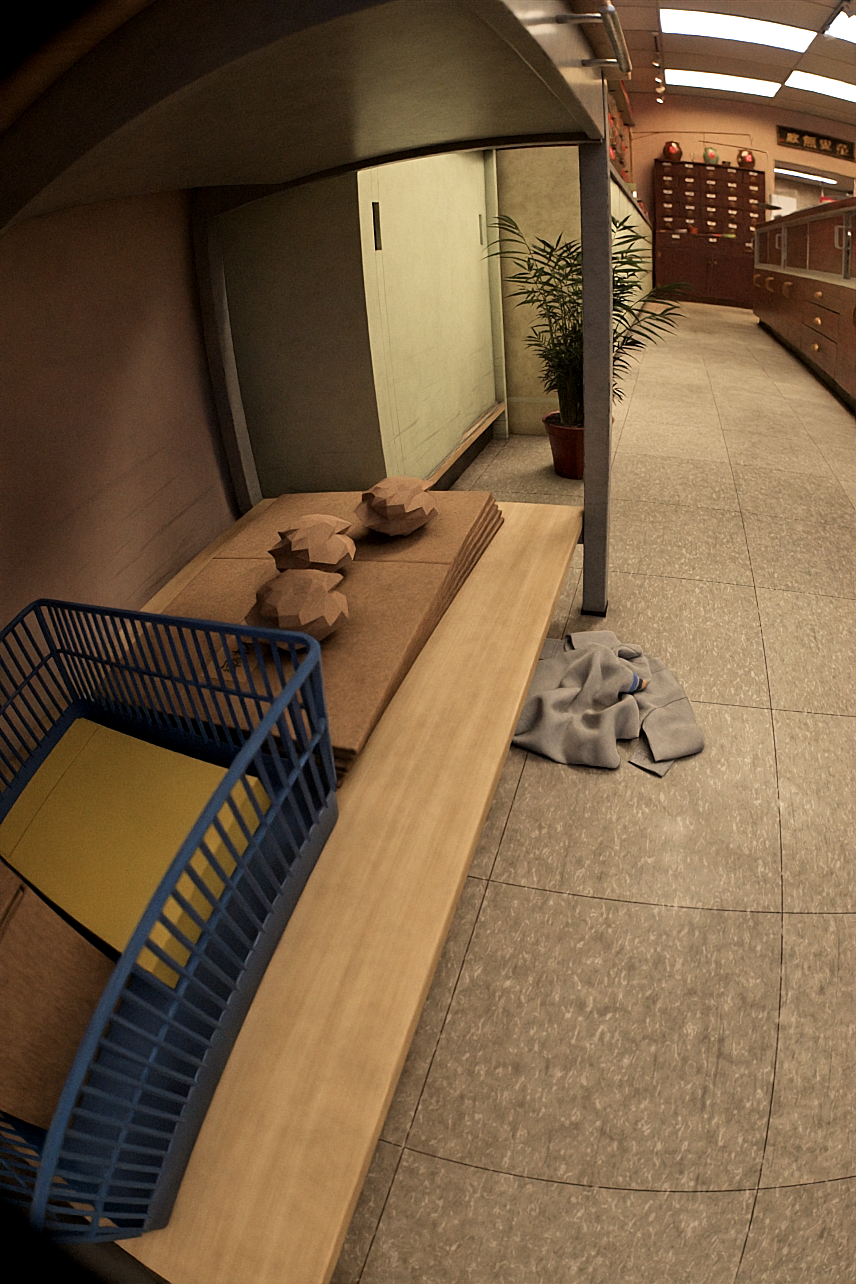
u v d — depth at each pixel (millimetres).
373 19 143
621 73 435
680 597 963
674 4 1900
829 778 649
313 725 371
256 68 166
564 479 1364
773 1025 419
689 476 1377
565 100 327
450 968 491
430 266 951
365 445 908
